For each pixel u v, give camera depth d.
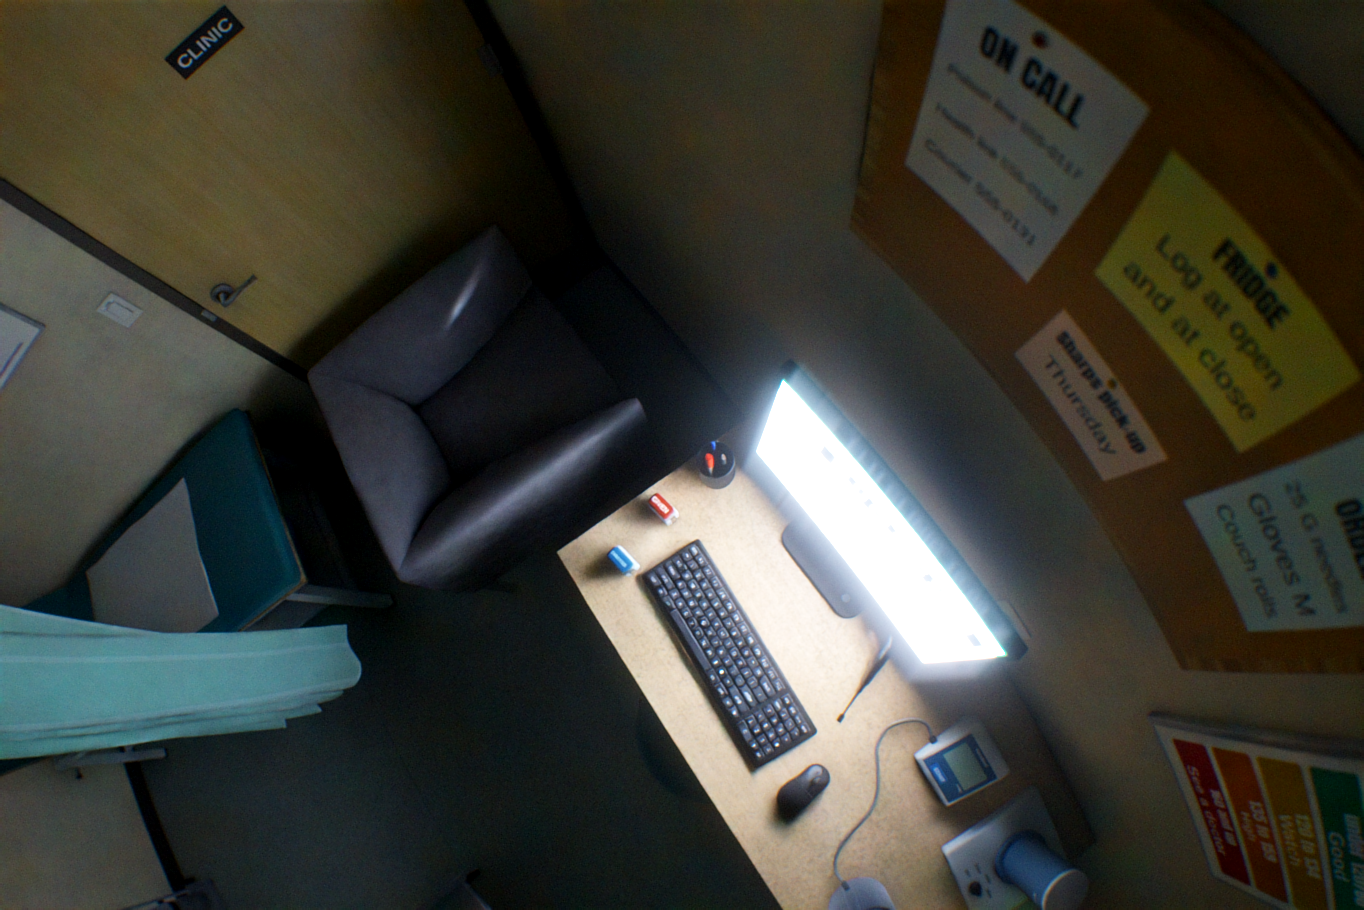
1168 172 0.182
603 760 1.724
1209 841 0.305
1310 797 0.147
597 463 1.351
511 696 1.874
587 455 1.288
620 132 1.071
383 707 2.002
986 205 0.357
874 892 0.754
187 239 1.208
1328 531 0.141
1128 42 0.156
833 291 0.750
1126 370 0.301
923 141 0.377
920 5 0.276
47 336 1.147
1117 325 0.290
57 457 1.445
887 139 0.418
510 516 1.328
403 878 1.792
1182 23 0.117
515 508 1.309
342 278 1.602
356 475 1.421
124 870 1.821
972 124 0.315
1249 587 0.227
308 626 2.194
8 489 1.389
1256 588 0.219
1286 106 0.086
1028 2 0.199
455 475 1.623
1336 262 0.094
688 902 1.500
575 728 1.780
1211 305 0.196
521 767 1.795
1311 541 0.157
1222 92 0.119
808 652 0.988
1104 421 0.350
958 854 0.745
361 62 1.095
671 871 1.550
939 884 0.765
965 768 0.776
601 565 1.158
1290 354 0.146
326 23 0.973
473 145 1.456
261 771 2.089
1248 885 0.217
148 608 1.623
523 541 1.509
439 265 1.520
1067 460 0.427
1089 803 0.666
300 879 1.903
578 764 1.743
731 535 1.093
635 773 1.681
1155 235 0.216
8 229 0.883
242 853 2.013
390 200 1.469
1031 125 0.264
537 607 1.931
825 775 0.893
